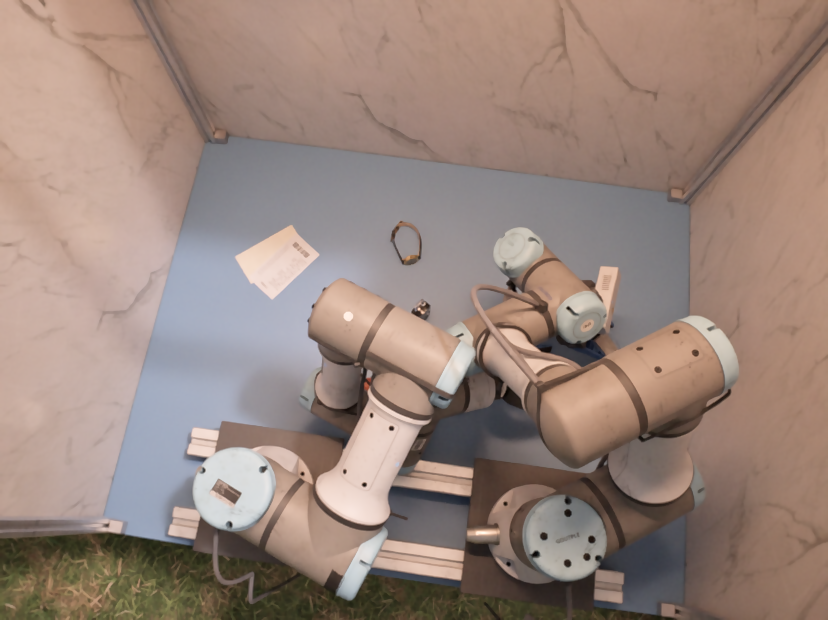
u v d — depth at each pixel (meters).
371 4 0.782
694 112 0.887
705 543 0.860
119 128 0.829
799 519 0.656
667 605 0.879
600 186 1.099
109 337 0.879
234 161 1.108
